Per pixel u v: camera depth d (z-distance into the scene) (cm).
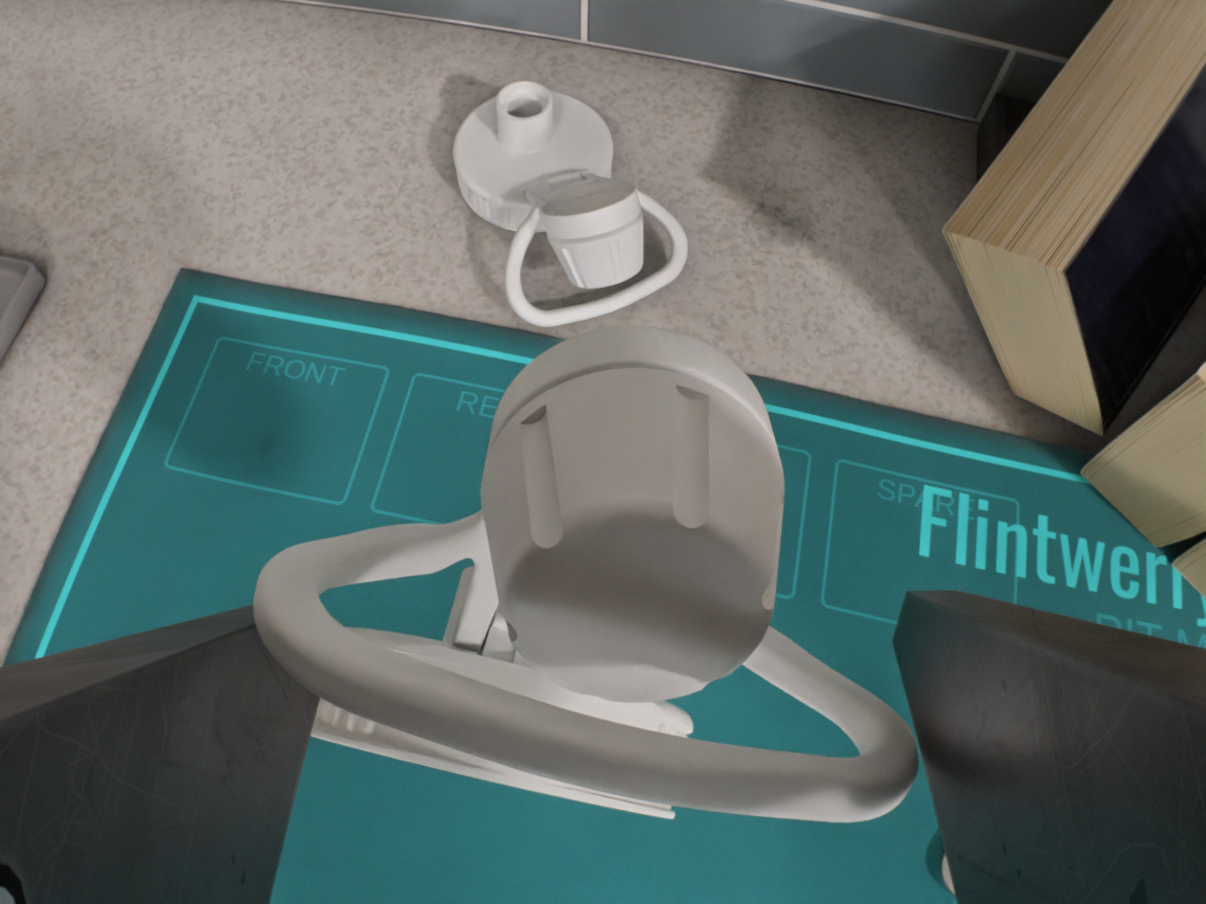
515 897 29.1
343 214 40.4
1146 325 32.3
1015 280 29.6
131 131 42.4
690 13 42.0
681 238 38.2
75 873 6.0
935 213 41.4
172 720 7.6
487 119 40.5
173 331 37.5
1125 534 34.8
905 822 30.2
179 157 41.7
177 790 7.6
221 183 41.1
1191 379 26.2
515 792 30.4
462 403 36.4
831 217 41.0
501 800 30.3
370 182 41.2
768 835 30.0
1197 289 34.3
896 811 30.4
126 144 42.0
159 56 44.5
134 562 33.3
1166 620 33.3
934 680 10.2
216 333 37.5
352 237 39.9
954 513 35.0
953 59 40.8
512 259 36.6
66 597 32.7
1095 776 6.4
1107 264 28.5
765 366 37.7
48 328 37.7
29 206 40.4
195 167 41.4
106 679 6.6
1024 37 38.6
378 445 35.6
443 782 30.5
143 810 7.0
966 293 39.6
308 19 45.7
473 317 38.3
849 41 41.3
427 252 39.7
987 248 29.1
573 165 39.5
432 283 39.0
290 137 42.3
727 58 44.0
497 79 44.0
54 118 42.7
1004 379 37.8
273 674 10.0
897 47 41.0
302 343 37.4
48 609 32.5
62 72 44.1
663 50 44.4
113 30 45.3
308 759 30.7
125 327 37.8
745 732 31.5
